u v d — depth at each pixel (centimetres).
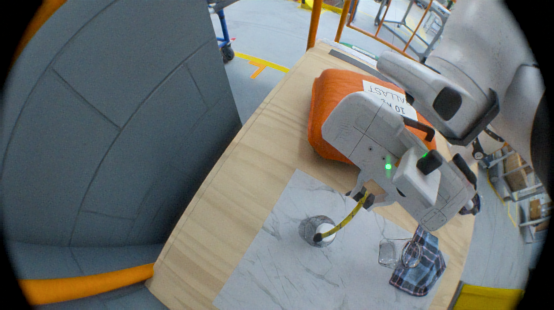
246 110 109.6
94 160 24.1
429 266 29.9
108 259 29.5
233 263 35.5
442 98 7.1
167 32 25.6
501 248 60.7
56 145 14.1
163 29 24.2
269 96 51.0
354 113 16.3
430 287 28.4
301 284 33.6
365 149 17.2
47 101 9.7
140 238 48.6
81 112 17.5
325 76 40.8
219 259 35.7
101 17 11.4
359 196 20.7
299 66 55.4
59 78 10.3
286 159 43.8
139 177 39.7
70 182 19.0
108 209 31.6
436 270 30.9
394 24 174.5
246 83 117.9
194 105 47.8
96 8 9.4
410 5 128.5
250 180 42.0
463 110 7.2
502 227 69.2
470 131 7.5
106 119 23.7
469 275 62.3
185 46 32.3
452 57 7.0
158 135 40.3
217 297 32.3
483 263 62.2
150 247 53.7
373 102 14.0
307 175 42.3
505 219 71.3
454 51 6.8
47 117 10.7
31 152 8.7
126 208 38.3
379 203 19.1
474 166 42.5
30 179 9.0
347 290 32.5
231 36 142.5
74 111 15.9
